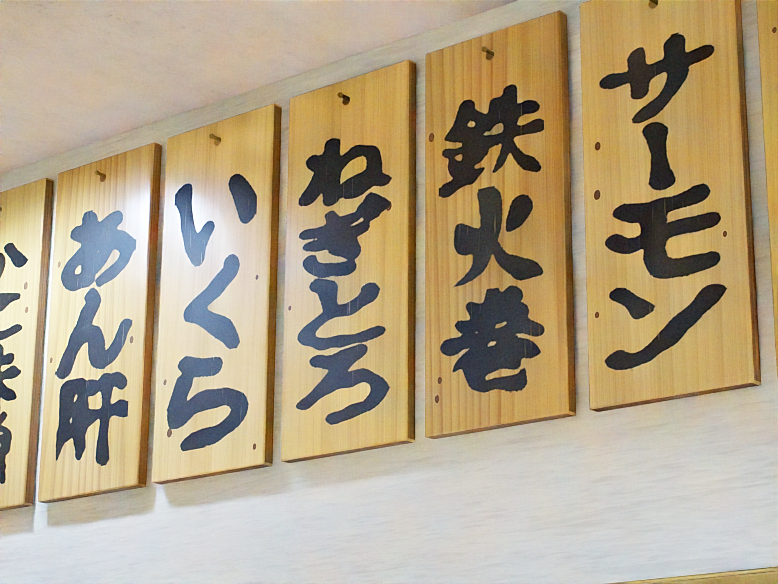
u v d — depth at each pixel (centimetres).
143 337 231.6
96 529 231.6
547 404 189.8
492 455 195.2
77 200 246.1
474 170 203.3
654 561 179.8
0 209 256.6
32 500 239.9
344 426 206.7
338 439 206.8
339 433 206.9
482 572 192.5
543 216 195.8
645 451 183.3
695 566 176.8
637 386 183.4
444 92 208.8
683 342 181.2
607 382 185.7
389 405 203.2
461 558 194.6
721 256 180.7
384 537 201.9
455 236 202.8
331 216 215.5
